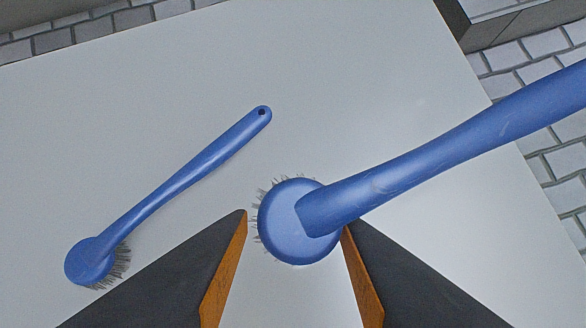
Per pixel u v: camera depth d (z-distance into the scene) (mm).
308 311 279
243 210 163
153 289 92
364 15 371
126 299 87
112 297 87
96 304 85
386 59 353
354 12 373
